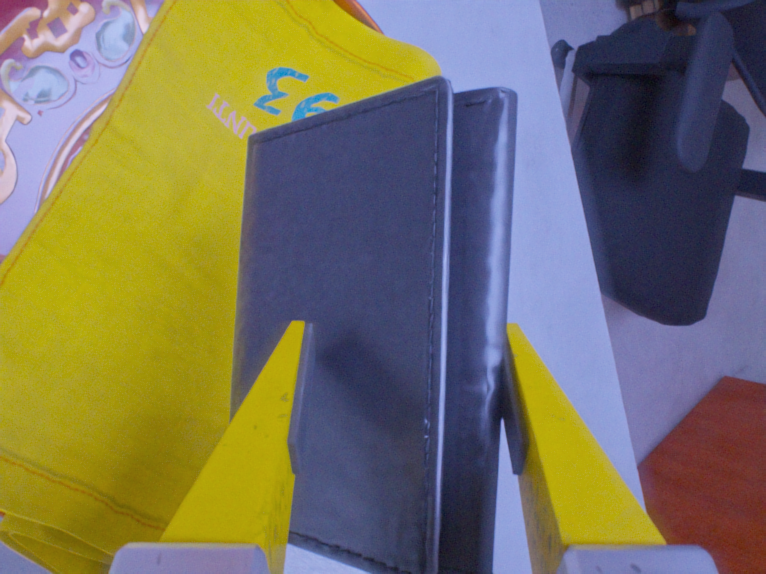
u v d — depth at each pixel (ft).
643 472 6.280
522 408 0.391
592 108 3.585
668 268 3.674
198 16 0.843
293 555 1.244
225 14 0.852
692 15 3.233
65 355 0.778
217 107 0.866
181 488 0.853
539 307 1.611
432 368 0.407
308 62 0.919
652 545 0.293
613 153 3.434
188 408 0.860
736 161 3.980
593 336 1.739
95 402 0.791
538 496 0.349
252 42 0.880
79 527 0.725
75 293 0.784
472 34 1.417
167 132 0.808
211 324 0.865
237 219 0.864
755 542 5.045
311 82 0.913
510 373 0.413
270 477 0.333
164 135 0.806
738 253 7.191
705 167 3.800
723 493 5.631
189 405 0.860
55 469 0.742
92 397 0.789
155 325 0.819
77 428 0.776
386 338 0.433
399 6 1.305
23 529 0.690
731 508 5.445
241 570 0.278
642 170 3.455
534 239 1.580
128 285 0.806
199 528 0.306
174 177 0.821
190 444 0.871
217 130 0.868
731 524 5.294
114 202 0.805
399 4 1.305
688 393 6.858
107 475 0.783
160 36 0.808
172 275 0.827
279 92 0.902
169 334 0.831
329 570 1.294
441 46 1.373
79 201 0.783
